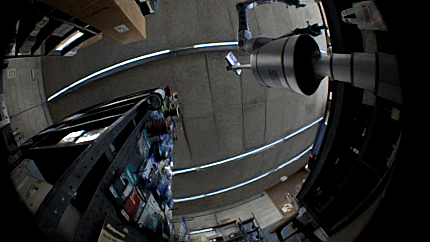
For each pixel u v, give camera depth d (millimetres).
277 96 2500
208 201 3182
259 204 3121
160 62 1917
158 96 791
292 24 2051
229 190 3161
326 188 768
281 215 2380
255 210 2942
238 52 2080
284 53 481
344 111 820
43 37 392
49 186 88
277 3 1845
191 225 2825
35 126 985
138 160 513
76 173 154
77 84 1612
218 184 2971
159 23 1707
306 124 3048
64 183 107
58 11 373
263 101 2463
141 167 499
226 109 2359
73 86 1595
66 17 463
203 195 2914
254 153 2733
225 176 2914
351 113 765
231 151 2681
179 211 3167
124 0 492
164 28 1753
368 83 132
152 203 406
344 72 240
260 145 2819
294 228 1713
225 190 3041
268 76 673
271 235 1855
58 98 1540
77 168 164
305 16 2015
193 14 1755
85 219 105
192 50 1899
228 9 1804
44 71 1237
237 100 2347
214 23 1859
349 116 802
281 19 1983
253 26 1967
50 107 1540
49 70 1301
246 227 2231
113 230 147
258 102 2446
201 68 2067
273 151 2997
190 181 2763
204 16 1794
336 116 689
